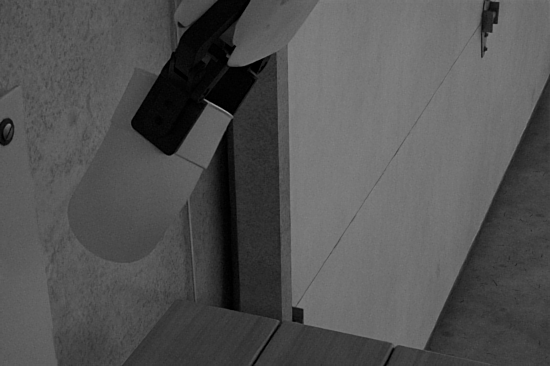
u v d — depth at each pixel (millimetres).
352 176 1668
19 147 771
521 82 3068
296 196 1440
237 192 1281
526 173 3120
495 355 2416
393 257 1990
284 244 1303
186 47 614
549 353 2417
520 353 2420
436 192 2247
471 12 2298
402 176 1961
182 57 623
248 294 1340
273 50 696
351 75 1582
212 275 1363
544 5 3254
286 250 1313
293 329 970
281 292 1320
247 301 1345
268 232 1289
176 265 1260
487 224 2888
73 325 1061
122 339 1162
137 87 694
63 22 963
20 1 899
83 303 1073
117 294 1136
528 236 2833
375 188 1804
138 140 686
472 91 2438
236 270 1387
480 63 2475
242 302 1348
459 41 2232
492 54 2595
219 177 1336
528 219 2905
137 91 693
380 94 1742
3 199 763
